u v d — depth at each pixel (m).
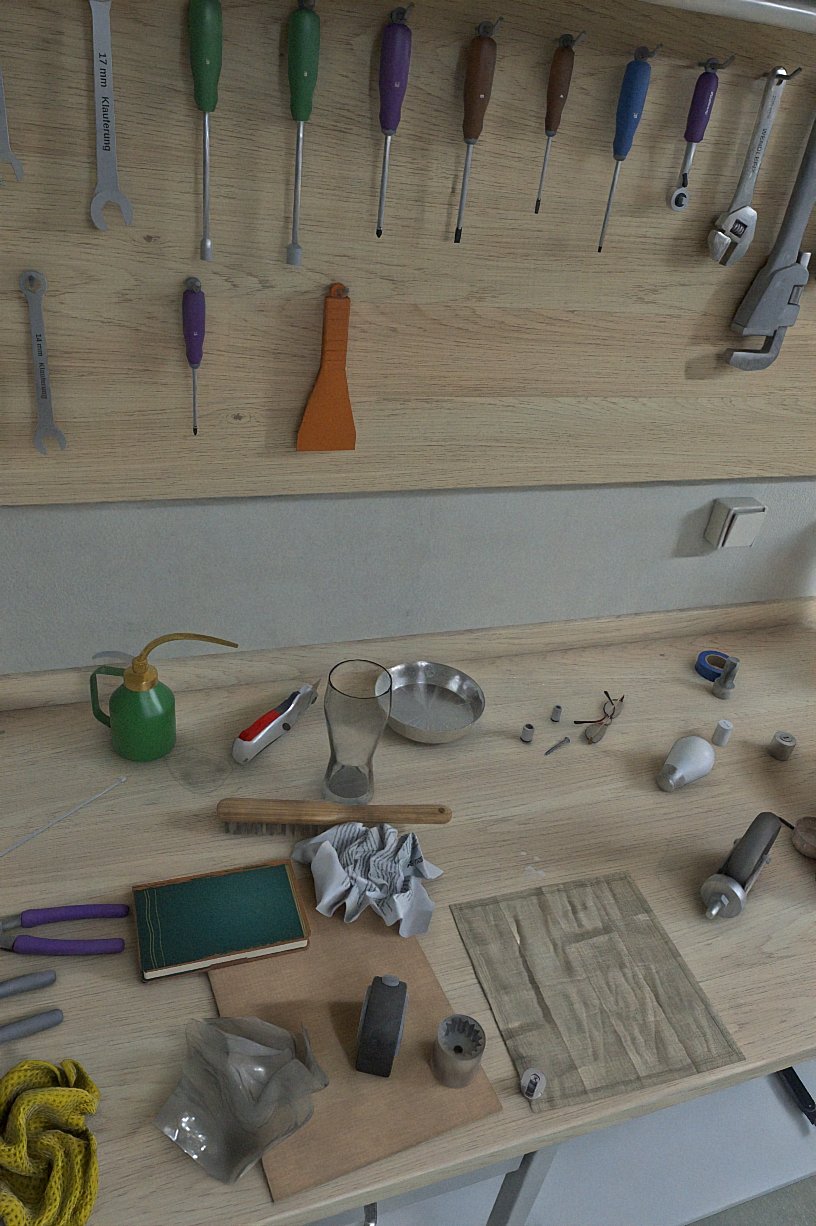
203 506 1.069
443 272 0.973
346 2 0.801
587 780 1.147
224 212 0.867
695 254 1.063
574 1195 1.351
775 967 0.936
